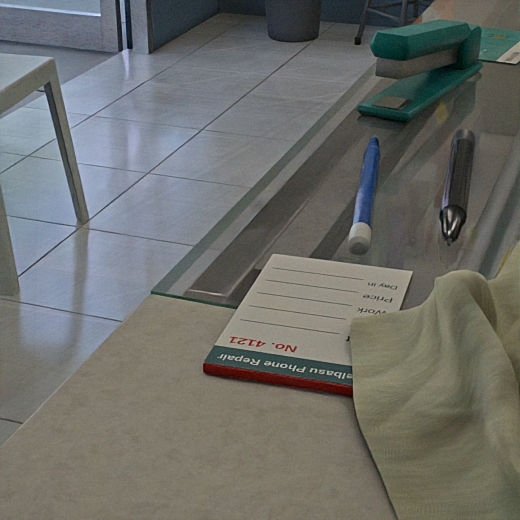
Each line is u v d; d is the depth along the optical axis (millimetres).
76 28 4231
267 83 3874
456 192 489
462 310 329
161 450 333
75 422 347
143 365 378
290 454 331
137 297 2407
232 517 305
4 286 2407
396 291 420
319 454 331
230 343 384
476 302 347
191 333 398
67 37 4264
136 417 349
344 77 3937
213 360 374
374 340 379
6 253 2380
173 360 381
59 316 2329
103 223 2770
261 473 323
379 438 335
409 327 379
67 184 3009
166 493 315
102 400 358
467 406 332
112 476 322
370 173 519
